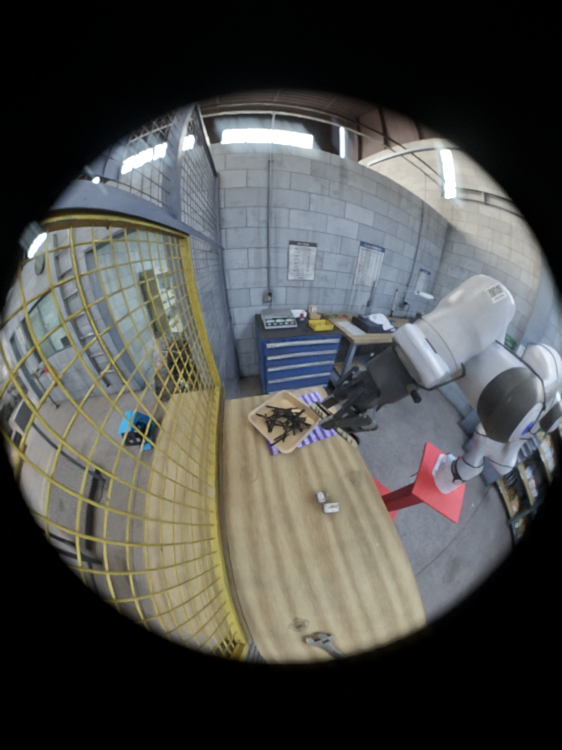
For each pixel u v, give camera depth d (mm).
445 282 1621
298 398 661
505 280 622
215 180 714
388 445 1456
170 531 286
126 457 1173
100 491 790
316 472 473
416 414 1756
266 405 630
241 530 329
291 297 1680
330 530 332
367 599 141
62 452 485
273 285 1551
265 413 643
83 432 1209
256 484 440
